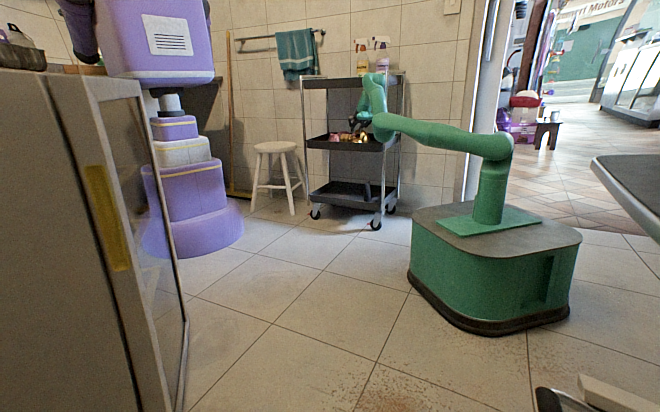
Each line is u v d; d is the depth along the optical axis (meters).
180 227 1.716
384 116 1.346
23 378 0.660
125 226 0.635
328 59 2.149
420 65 1.907
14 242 0.585
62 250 0.608
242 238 1.951
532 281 1.154
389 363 1.060
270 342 1.163
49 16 2.148
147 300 0.717
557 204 2.253
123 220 0.628
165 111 1.713
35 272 0.608
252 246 1.848
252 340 1.177
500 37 1.819
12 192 0.563
